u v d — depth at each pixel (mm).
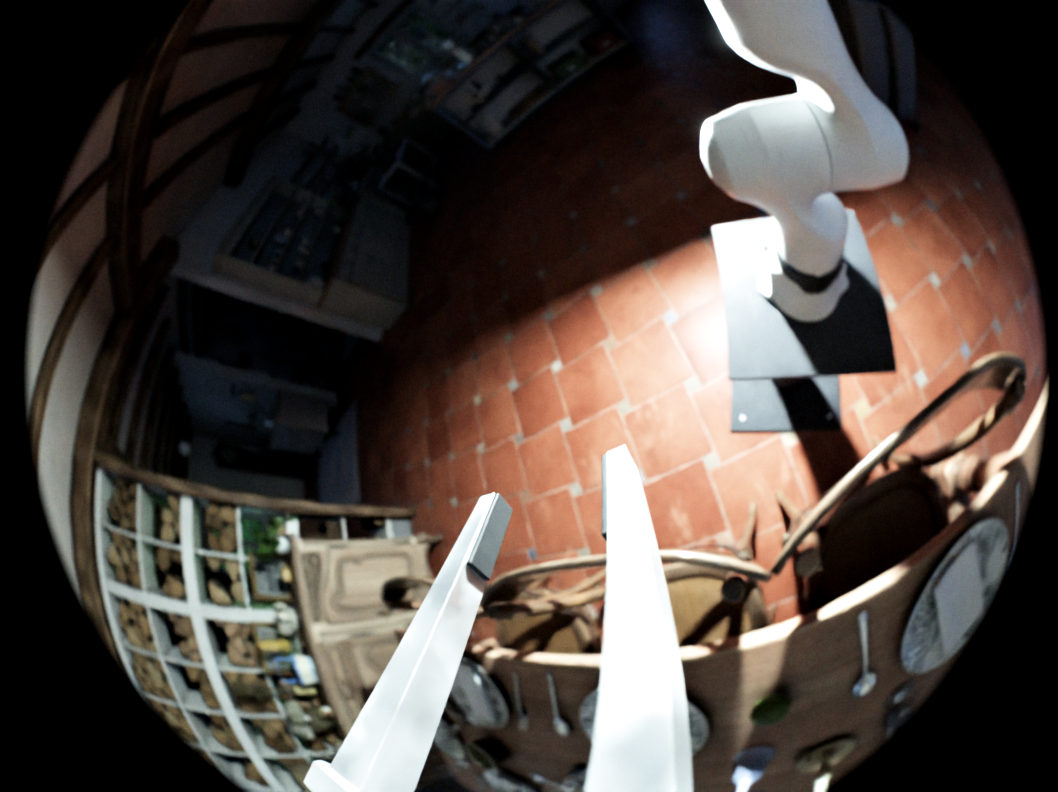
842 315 363
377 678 999
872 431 648
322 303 2669
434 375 2426
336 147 3708
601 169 1774
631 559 53
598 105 1970
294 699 716
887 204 610
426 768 663
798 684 182
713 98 1280
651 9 1886
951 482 266
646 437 1250
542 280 1872
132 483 625
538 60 1972
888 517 328
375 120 3763
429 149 4173
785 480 844
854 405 719
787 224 254
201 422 3343
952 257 362
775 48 86
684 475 1105
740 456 981
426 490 2176
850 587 335
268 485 4493
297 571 1087
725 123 194
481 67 2143
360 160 3763
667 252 1363
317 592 1119
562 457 1496
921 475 287
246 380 3034
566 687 431
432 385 2414
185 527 858
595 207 1729
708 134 214
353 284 2642
